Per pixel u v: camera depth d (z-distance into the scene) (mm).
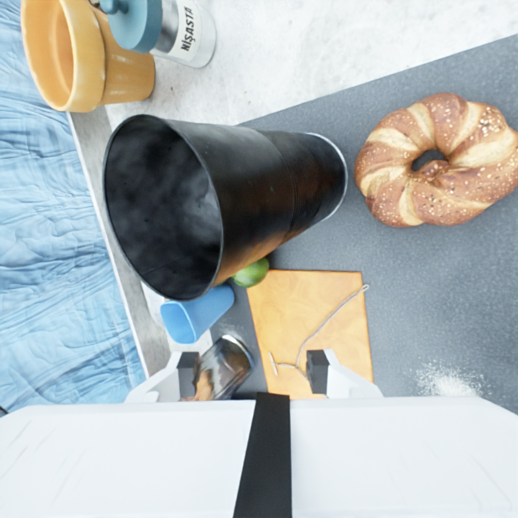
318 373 138
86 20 299
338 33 256
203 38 316
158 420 94
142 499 71
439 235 238
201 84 365
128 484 74
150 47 282
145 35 266
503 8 194
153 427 92
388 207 223
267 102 318
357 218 274
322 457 81
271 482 67
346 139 258
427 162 217
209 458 81
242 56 319
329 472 77
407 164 216
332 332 331
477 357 249
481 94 197
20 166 629
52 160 675
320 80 278
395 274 269
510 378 239
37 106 639
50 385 673
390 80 225
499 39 184
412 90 219
